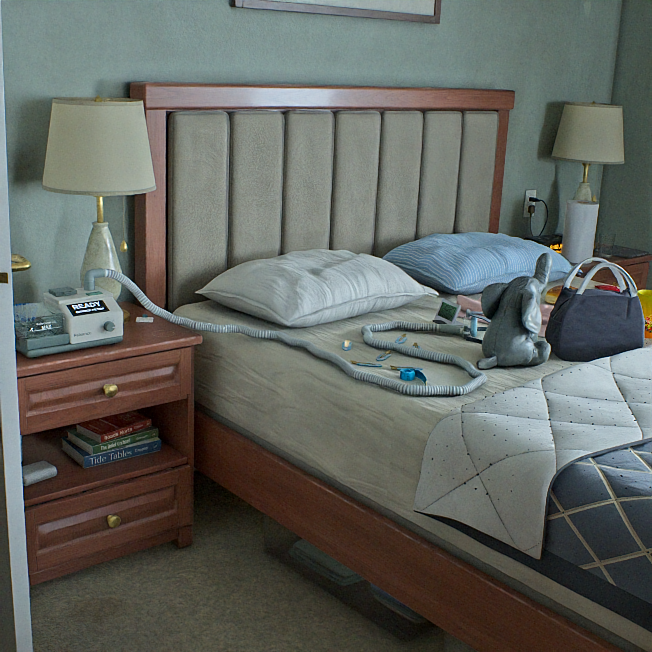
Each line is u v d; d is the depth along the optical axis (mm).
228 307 2772
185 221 2773
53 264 2665
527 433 1857
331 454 2257
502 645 1867
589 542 1692
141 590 2447
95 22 2567
